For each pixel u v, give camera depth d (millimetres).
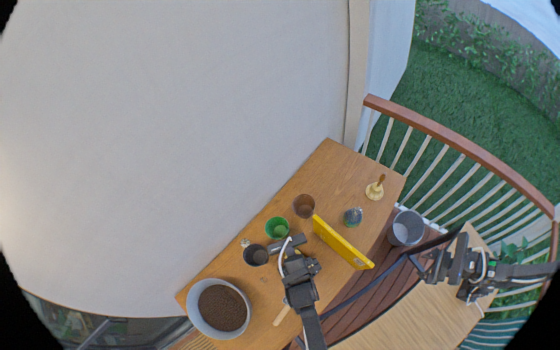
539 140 1148
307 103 723
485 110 1941
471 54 2856
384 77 1621
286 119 662
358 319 911
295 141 780
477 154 581
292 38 501
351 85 912
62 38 104
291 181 856
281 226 724
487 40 2217
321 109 837
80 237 213
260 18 389
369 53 739
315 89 723
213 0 284
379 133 2061
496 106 1917
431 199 1433
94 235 247
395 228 1327
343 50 763
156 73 277
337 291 521
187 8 257
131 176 308
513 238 488
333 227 689
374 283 989
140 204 345
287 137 719
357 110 999
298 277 408
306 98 702
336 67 779
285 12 432
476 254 221
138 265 377
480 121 1838
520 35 1215
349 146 1260
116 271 309
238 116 487
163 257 454
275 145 680
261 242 693
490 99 2067
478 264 196
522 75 1725
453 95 2274
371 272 1148
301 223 723
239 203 663
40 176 125
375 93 1548
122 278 330
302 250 650
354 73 848
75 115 176
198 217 522
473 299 257
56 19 77
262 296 547
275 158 718
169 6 230
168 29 253
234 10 330
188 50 305
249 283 586
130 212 326
